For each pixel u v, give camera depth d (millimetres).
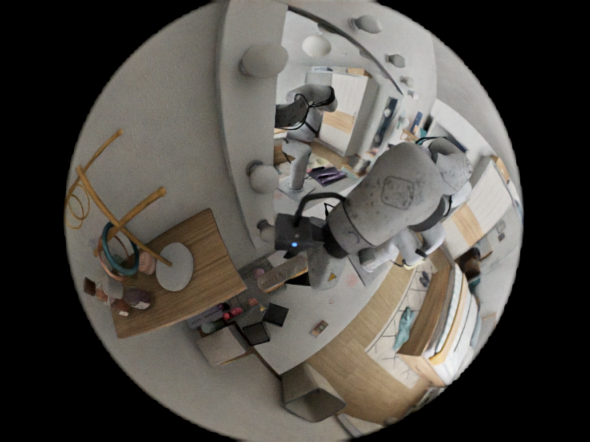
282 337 379
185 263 153
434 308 705
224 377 227
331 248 162
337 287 531
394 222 99
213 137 155
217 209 260
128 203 98
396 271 1329
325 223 185
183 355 174
